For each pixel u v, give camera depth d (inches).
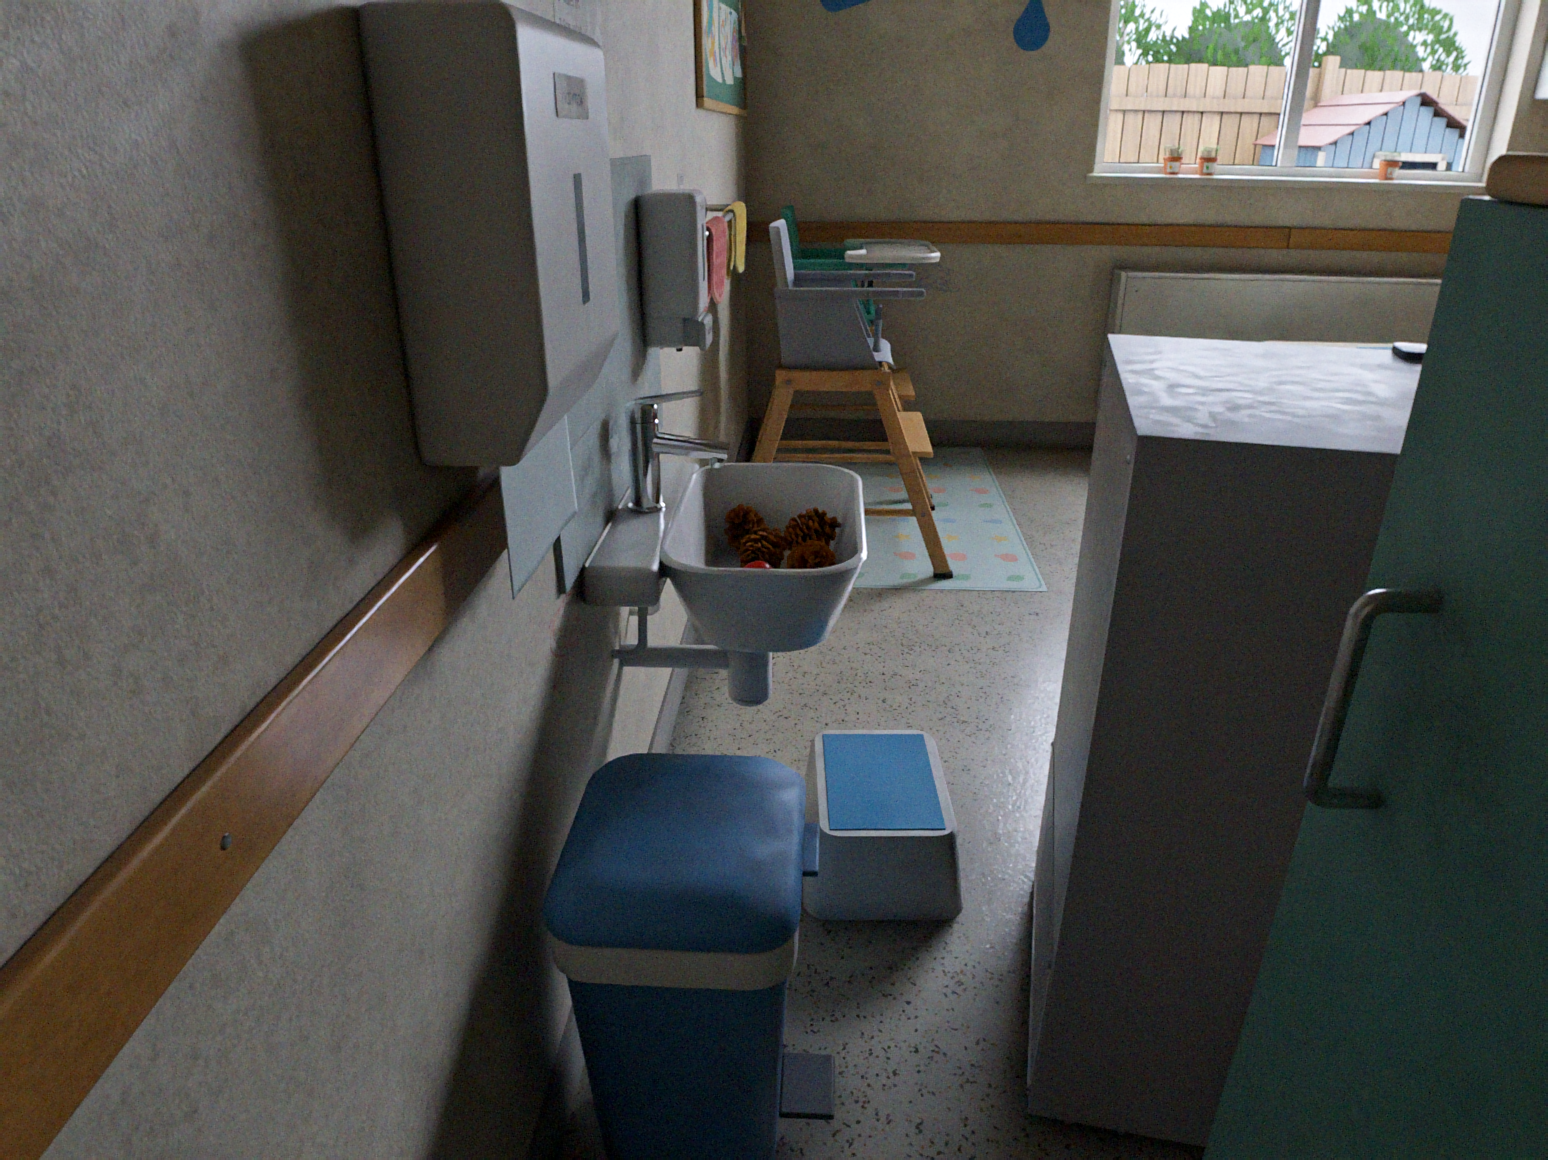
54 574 15.12
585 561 48.45
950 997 53.79
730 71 107.39
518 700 39.37
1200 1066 42.73
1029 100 129.13
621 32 55.08
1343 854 26.04
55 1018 14.34
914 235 136.50
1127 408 36.65
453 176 25.59
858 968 55.77
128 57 16.29
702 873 37.30
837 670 86.98
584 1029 39.01
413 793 29.24
